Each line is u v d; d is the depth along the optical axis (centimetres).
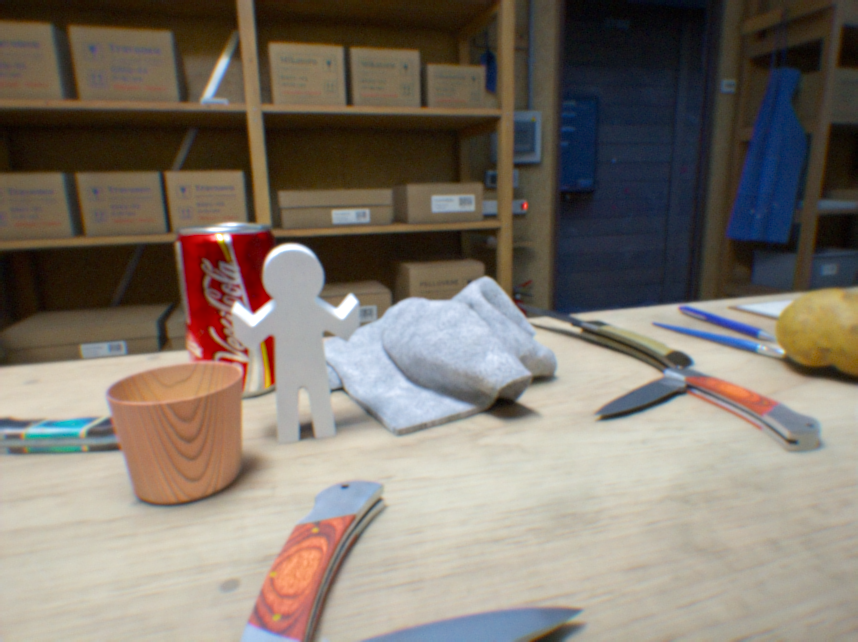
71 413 36.5
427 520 23.8
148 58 169.6
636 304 443.0
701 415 34.0
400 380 39.1
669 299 450.1
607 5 383.6
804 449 29.1
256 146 177.5
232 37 211.9
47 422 31.5
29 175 166.8
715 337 49.2
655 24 397.1
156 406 23.6
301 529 21.4
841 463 27.8
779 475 26.8
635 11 390.5
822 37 239.1
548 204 265.9
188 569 21.0
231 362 37.4
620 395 35.8
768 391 37.7
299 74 181.8
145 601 19.3
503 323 38.7
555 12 247.3
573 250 416.2
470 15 213.3
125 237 172.4
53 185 169.1
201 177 180.7
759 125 262.5
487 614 17.6
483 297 41.2
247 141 221.6
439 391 37.3
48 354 177.7
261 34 215.1
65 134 203.3
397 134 238.3
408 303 40.3
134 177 175.9
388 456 29.6
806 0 241.8
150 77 170.7
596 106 394.3
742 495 25.1
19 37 158.1
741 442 30.3
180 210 181.1
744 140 281.9
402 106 194.5
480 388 35.5
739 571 20.2
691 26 405.7
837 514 23.5
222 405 25.3
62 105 160.4
